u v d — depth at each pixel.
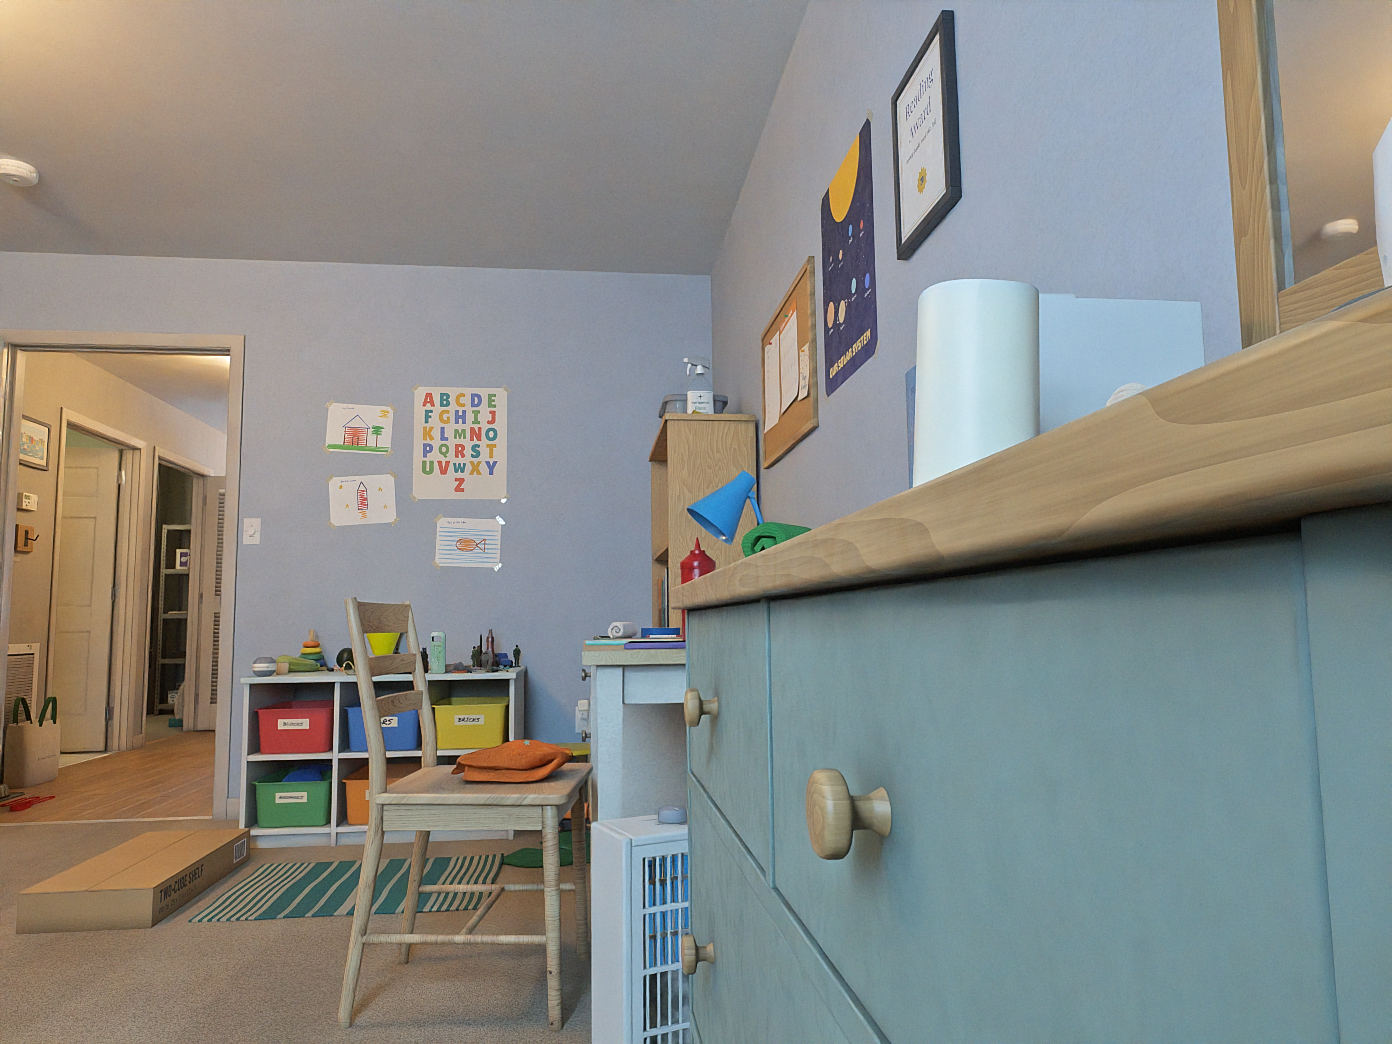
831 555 0.368
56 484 5.268
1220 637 0.169
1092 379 0.769
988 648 0.266
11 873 3.037
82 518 6.131
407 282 4.167
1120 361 0.774
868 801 0.354
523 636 4.074
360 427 4.078
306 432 4.049
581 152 3.197
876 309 1.868
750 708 0.649
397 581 4.033
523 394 4.180
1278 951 0.154
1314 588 0.144
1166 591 0.184
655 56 2.661
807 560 0.408
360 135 3.069
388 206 3.590
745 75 2.758
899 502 0.288
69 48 2.592
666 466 3.862
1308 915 0.148
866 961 0.381
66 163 3.230
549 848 1.843
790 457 2.656
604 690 1.694
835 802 0.341
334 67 2.695
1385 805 0.131
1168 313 0.784
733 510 2.058
